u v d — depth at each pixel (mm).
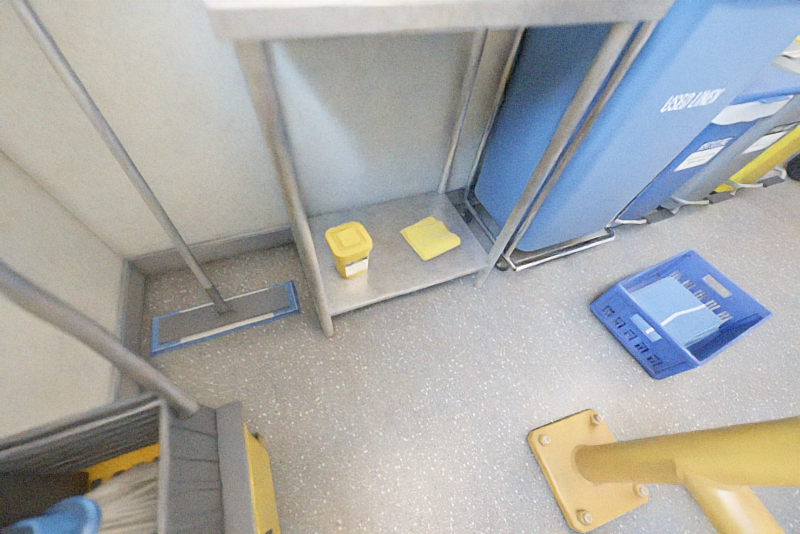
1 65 561
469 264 1018
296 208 518
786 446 394
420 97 923
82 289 770
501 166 1029
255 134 828
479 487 790
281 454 796
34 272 649
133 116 696
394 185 1173
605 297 1051
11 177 660
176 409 418
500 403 914
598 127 691
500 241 923
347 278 937
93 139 702
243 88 733
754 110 921
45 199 736
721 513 487
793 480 399
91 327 276
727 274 1288
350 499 755
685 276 1160
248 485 485
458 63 883
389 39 766
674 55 558
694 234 1414
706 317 1063
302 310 1035
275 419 842
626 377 992
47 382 607
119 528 371
